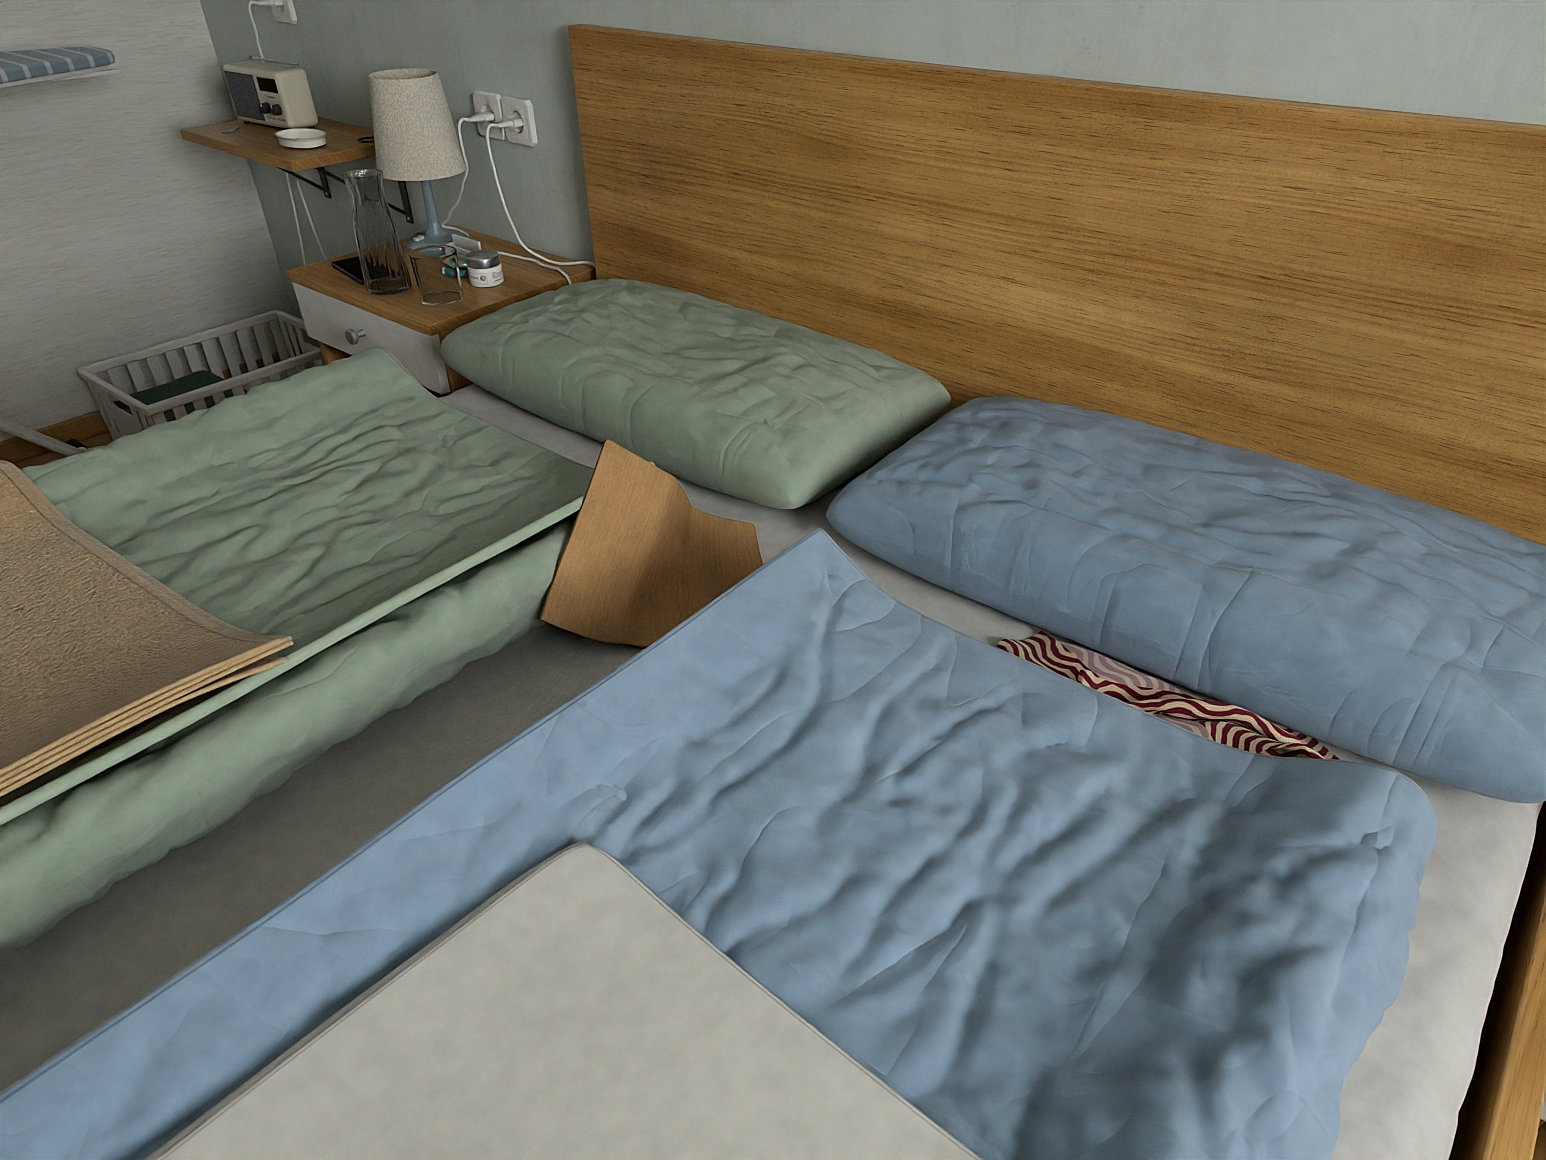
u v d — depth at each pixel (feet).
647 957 2.233
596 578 3.660
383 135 6.319
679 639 3.000
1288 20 3.654
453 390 6.033
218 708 2.818
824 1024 2.149
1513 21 3.287
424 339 5.843
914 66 4.459
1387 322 3.748
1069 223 4.330
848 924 2.345
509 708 3.449
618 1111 1.960
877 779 2.719
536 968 2.205
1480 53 3.370
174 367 8.737
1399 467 3.944
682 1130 1.930
